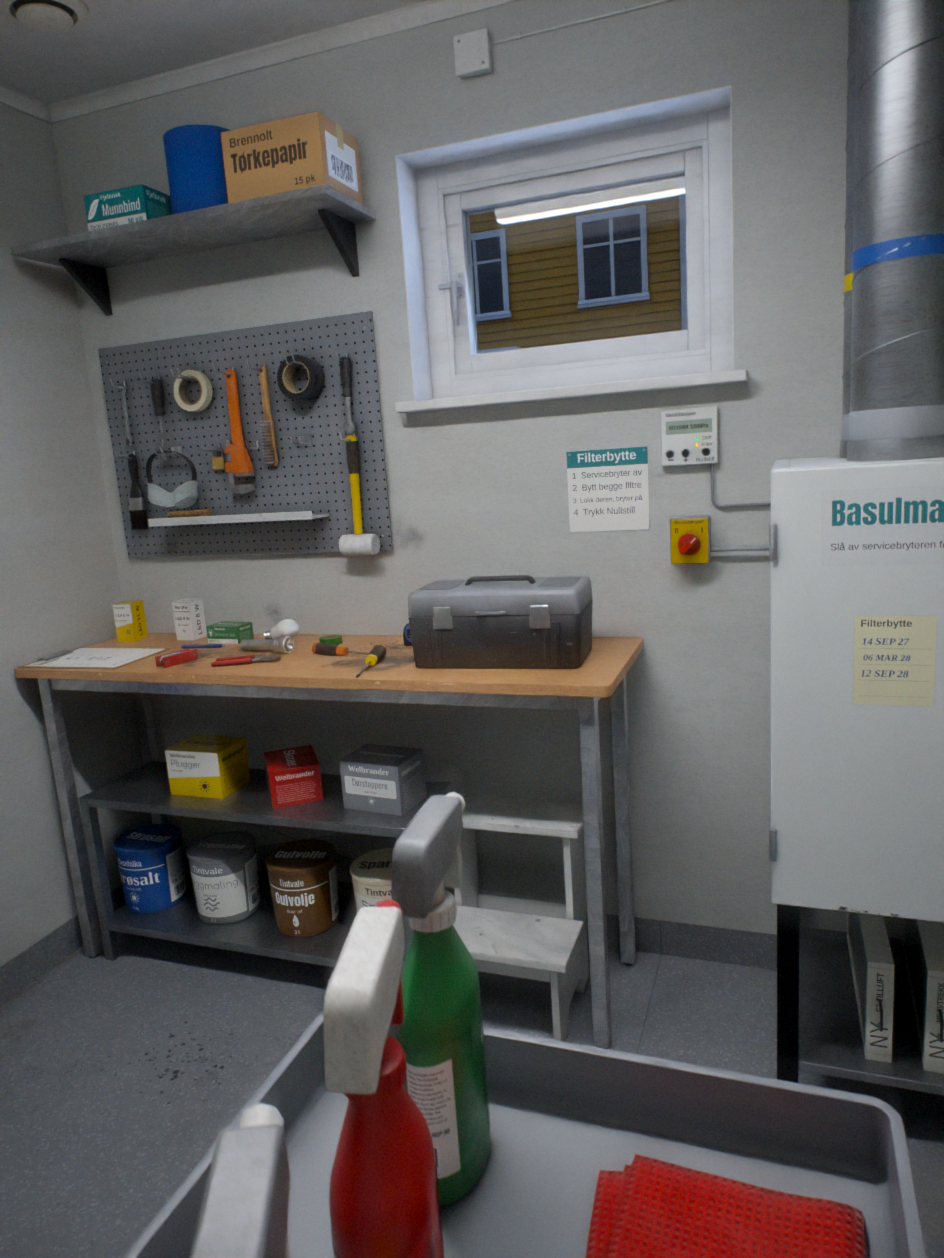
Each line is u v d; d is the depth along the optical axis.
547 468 2.145
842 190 1.806
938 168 1.338
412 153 2.105
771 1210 0.550
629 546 2.115
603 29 1.900
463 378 2.296
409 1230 0.417
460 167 2.186
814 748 1.465
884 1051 1.635
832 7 1.747
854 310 1.461
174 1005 2.232
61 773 2.364
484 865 2.443
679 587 2.093
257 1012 2.180
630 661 1.954
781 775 1.494
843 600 1.401
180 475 2.502
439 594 1.926
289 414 2.339
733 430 1.977
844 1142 0.591
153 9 1.941
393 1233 0.409
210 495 2.481
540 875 2.388
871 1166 0.587
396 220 2.148
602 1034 1.944
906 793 1.429
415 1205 0.421
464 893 2.184
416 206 2.232
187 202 2.084
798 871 1.518
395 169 2.123
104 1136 1.802
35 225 2.386
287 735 2.587
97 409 2.582
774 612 1.442
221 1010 2.198
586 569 2.164
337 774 2.553
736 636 2.070
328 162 1.964
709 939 2.251
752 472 1.982
